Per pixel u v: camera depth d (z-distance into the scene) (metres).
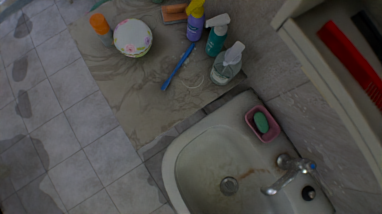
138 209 1.225
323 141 0.442
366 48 0.191
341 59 0.179
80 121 1.320
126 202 1.228
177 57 0.589
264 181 0.639
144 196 1.247
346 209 0.487
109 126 1.331
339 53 0.181
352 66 0.180
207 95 0.570
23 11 1.476
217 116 0.578
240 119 0.582
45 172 1.218
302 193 0.542
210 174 0.670
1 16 1.444
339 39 0.185
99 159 1.275
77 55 1.427
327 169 0.483
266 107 0.596
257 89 0.589
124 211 1.213
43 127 1.284
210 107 1.219
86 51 0.569
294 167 0.473
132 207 1.224
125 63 0.571
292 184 0.551
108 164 1.273
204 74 0.584
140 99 0.550
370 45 0.192
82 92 1.367
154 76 0.569
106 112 1.351
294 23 0.171
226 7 0.491
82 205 1.195
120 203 1.223
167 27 0.610
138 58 0.578
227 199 0.656
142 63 0.575
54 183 1.208
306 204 0.540
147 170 1.287
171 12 0.593
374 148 0.157
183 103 0.558
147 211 1.227
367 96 0.177
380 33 0.199
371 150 0.161
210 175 0.669
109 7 0.610
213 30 0.497
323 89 0.181
